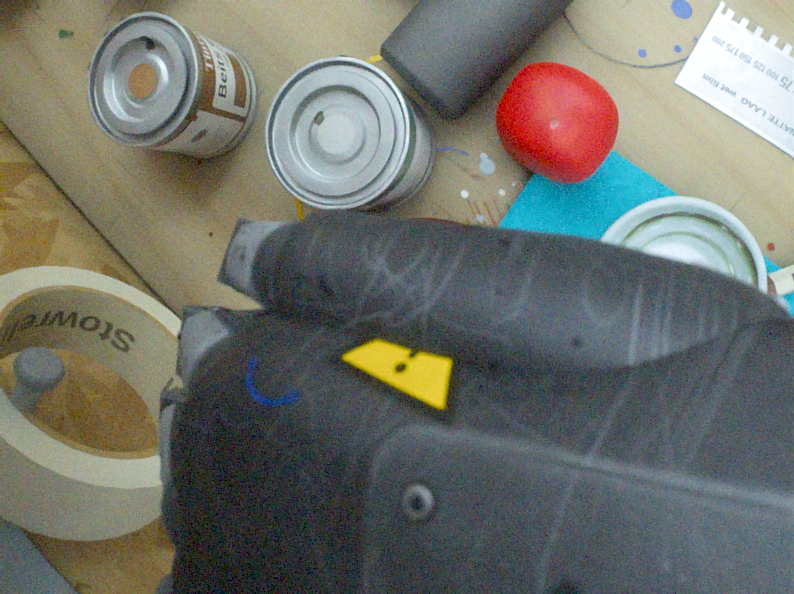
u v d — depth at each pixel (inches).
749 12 11.67
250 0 14.28
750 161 12.14
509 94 11.36
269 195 14.87
